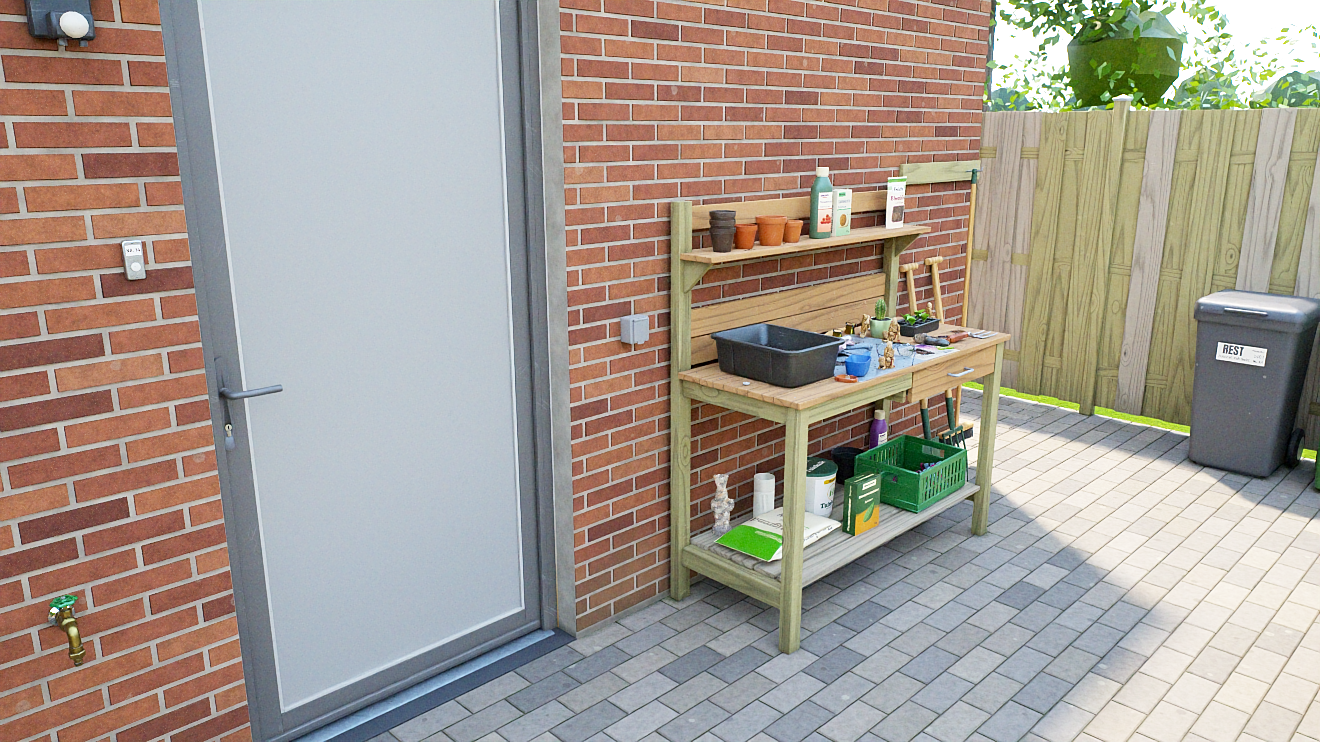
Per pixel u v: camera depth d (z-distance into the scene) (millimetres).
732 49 3238
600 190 2927
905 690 2909
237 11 2226
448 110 2665
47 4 1821
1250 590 3545
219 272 2288
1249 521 4162
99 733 2154
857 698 2873
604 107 2878
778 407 2962
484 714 2788
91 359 2012
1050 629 3264
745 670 3015
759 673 3004
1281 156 4769
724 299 3441
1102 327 5571
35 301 1917
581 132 2833
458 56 2657
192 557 2238
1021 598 3478
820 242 3442
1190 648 3145
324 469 2591
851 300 3952
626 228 3032
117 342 2038
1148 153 5211
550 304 2980
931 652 3120
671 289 3192
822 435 4048
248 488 2434
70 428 2004
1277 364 4468
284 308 2432
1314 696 2891
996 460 4920
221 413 2342
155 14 1978
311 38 2359
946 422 4839
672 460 3341
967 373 3571
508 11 2729
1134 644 3170
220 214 2266
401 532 2803
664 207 3136
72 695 2104
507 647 3138
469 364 2868
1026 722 2753
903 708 2819
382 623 2812
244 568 2464
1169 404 5364
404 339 2695
